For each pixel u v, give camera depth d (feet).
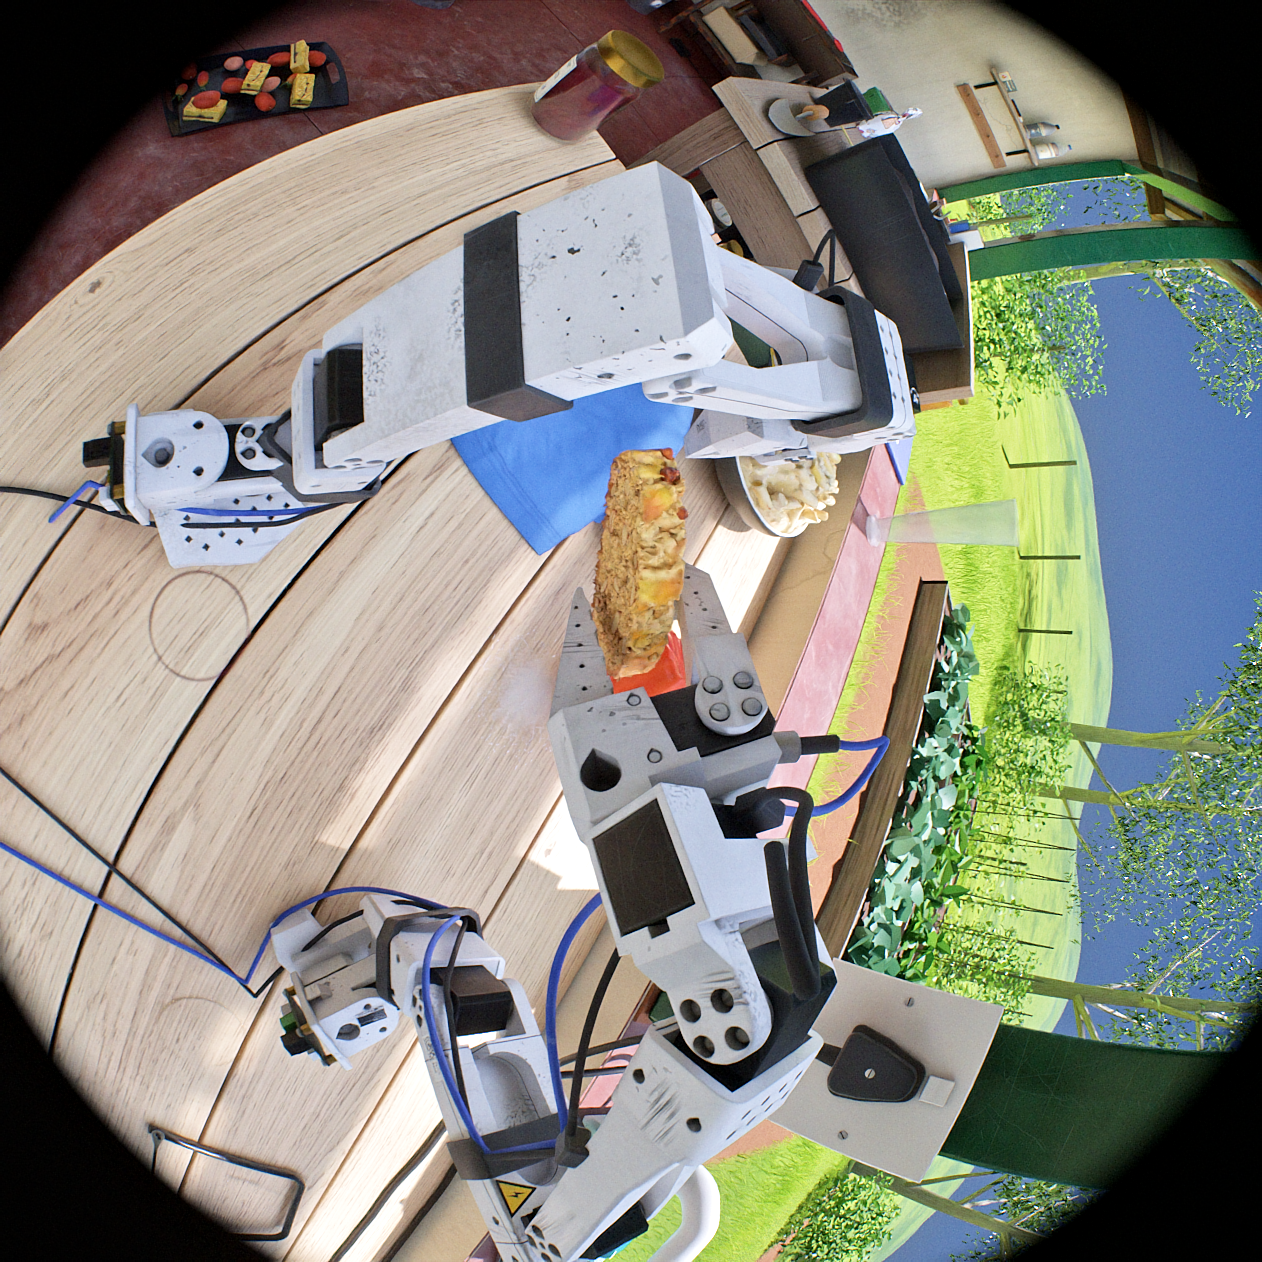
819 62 4.597
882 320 0.585
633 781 0.465
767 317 0.529
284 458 0.584
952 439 15.925
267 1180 0.557
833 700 1.892
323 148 0.684
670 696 0.540
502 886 1.146
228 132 1.771
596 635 0.629
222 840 0.702
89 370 0.472
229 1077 0.603
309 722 0.841
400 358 0.432
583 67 0.858
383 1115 0.841
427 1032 0.550
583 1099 1.032
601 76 0.888
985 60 3.722
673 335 0.328
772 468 1.521
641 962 0.359
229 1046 0.622
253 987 0.696
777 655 1.759
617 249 0.329
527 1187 0.398
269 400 0.746
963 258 3.097
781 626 1.839
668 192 0.307
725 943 0.347
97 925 0.482
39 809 0.436
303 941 0.754
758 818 0.461
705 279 0.326
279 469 0.605
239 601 0.743
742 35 4.715
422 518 0.998
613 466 0.586
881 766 10.350
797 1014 0.331
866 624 9.458
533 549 1.199
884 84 5.178
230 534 0.688
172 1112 0.462
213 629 0.709
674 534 0.545
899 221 1.606
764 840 0.464
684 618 0.637
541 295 0.361
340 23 1.923
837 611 1.891
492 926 1.121
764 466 1.512
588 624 0.629
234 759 0.733
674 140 1.692
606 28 4.186
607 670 0.720
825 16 4.351
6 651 0.407
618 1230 0.337
